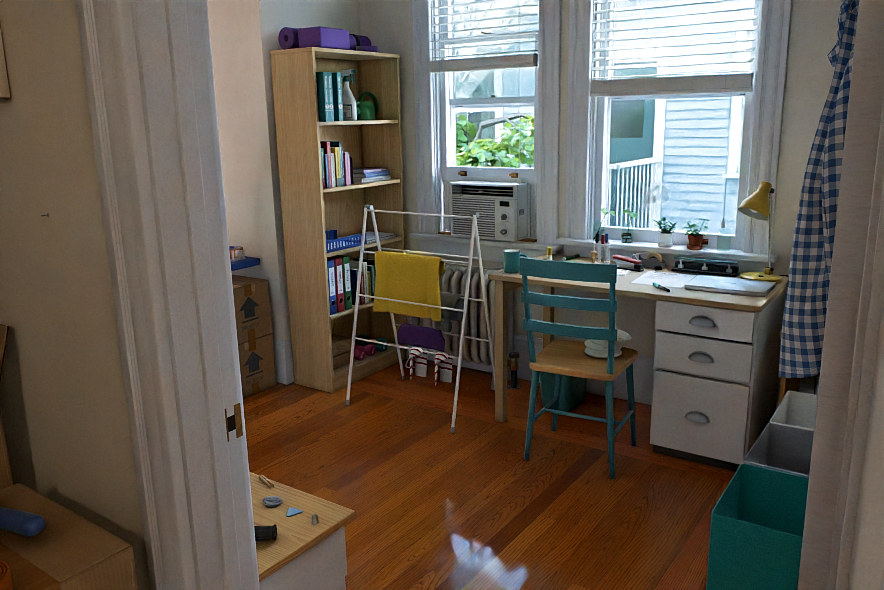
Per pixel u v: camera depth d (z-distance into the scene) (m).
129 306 1.238
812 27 3.053
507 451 3.310
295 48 3.688
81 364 1.402
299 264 3.993
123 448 1.378
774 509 2.179
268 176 3.952
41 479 1.601
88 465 1.468
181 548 1.297
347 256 4.077
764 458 2.486
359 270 3.832
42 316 1.450
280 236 4.040
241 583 1.406
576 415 3.250
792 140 3.181
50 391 1.495
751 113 3.266
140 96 1.130
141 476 1.320
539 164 3.860
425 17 4.068
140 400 1.277
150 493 1.324
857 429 0.653
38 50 1.265
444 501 2.893
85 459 1.470
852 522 0.672
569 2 3.613
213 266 1.266
